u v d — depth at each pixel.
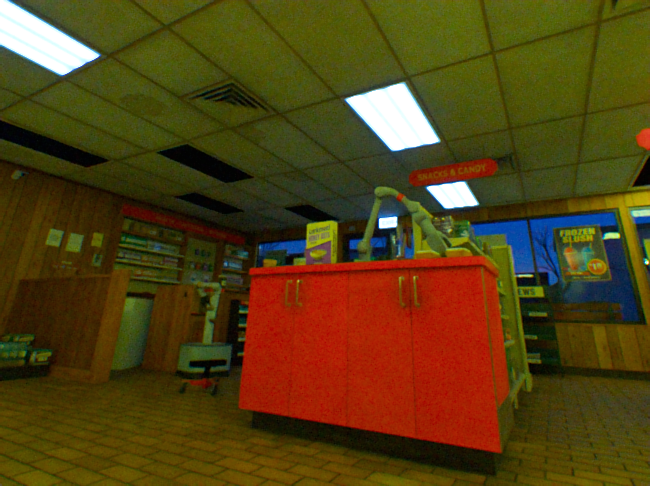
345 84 2.971
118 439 1.842
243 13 2.308
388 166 4.513
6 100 3.333
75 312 3.832
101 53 2.677
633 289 4.777
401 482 1.425
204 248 7.138
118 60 2.760
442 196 5.501
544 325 5.085
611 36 2.394
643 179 4.652
